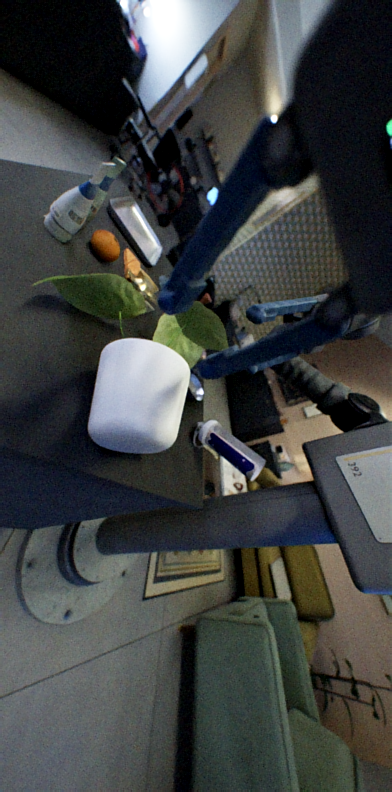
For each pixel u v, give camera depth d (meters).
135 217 0.600
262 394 3.298
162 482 0.310
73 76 1.729
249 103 3.764
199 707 0.839
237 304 3.142
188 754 0.910
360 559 0.341
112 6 1.523
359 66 0.055
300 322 0.120
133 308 0.287
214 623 0.986
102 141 2.592
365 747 1.346
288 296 3.062
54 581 0.673
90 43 1.605
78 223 0.278
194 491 0.381
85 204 0.260
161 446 0.218
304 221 2.370
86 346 0.269
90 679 0.701
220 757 0.740
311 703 1.029
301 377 0.605
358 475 0.419
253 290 2.856
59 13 1.307
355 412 0.520
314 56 0.058
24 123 1.382
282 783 0.650
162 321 0.352
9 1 1.105
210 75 3.217
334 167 0.067
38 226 0.266
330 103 0.061
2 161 0.251
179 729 0.912
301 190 2.475
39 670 0.606
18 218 0.243
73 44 1.521
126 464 0.261
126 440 0.194
